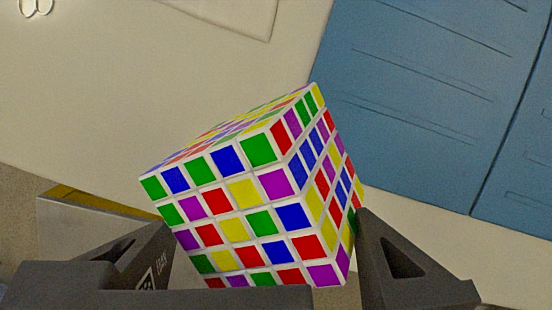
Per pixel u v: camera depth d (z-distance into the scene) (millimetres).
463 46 298
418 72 304
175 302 75
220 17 298
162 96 319
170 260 131
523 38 294
